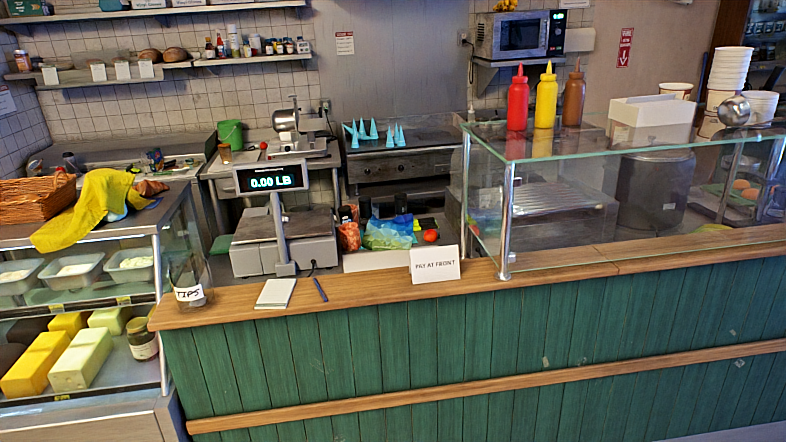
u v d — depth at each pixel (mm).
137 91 3391
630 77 3817
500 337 1452
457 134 3407
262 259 1667
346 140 3430
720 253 1383
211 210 3206
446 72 3611
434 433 1588
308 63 3461
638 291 1447
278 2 3019
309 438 1524
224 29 3298
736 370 1651
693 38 3751
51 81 2985
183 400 1397
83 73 3003
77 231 1363
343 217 1903
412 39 3481
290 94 3535
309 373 1415
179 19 3238
